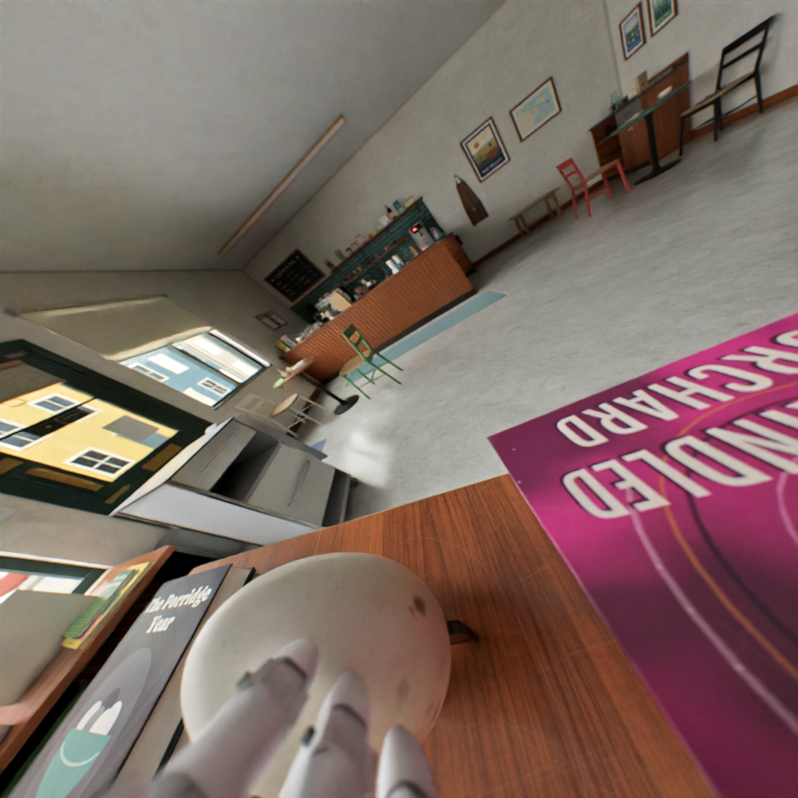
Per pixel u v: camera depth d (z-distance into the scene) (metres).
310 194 4.044
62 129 1.425
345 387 3.448
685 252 1.460
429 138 3.705
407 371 2.561
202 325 3.122
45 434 1.543
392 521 0.270
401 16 2.218
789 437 0.072
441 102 3.466
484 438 1.226
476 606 0.171
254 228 3.838
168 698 0.202
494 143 3.747
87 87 1.342
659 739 0.102
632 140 3.308
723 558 0.062
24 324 1.809
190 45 1.464
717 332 0.961
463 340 2.349
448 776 0.124
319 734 0.052
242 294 4.361
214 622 0.096
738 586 0.058
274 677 0.058
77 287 2.272
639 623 0.062
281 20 1.651
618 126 3.328
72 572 1.338
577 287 1.880
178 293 3.195
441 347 2.538
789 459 0.068
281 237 4.537
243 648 0.086
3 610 0.919
